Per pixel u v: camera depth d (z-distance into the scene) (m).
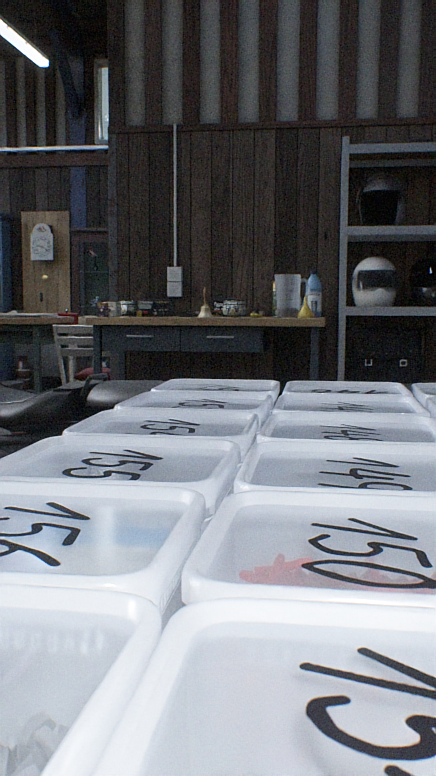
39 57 7.328
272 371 4.549
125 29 4.497
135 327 4.044
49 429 2.109
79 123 8.557
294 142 4.394
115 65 4.497
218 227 4.505
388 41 4.267
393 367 4.162
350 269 4.421
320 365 4.504
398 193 4.075
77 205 8.657
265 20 4.349
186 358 4.614
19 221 8.779
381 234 3.964
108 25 4.478
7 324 4.907
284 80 4.399
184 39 4.424
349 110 4.335
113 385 1.848
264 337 4.067
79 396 1.884
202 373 4.609
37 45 8.537
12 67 8.608
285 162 4.412
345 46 4.302
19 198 8.750
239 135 4.432
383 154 4.164
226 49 4.397
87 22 8.392
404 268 4.379
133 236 4.583
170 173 4.514
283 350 4.527
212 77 4.455
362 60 4.327
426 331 4.397
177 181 4.512
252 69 4.418
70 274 8.749
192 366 4.613
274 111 4.394
